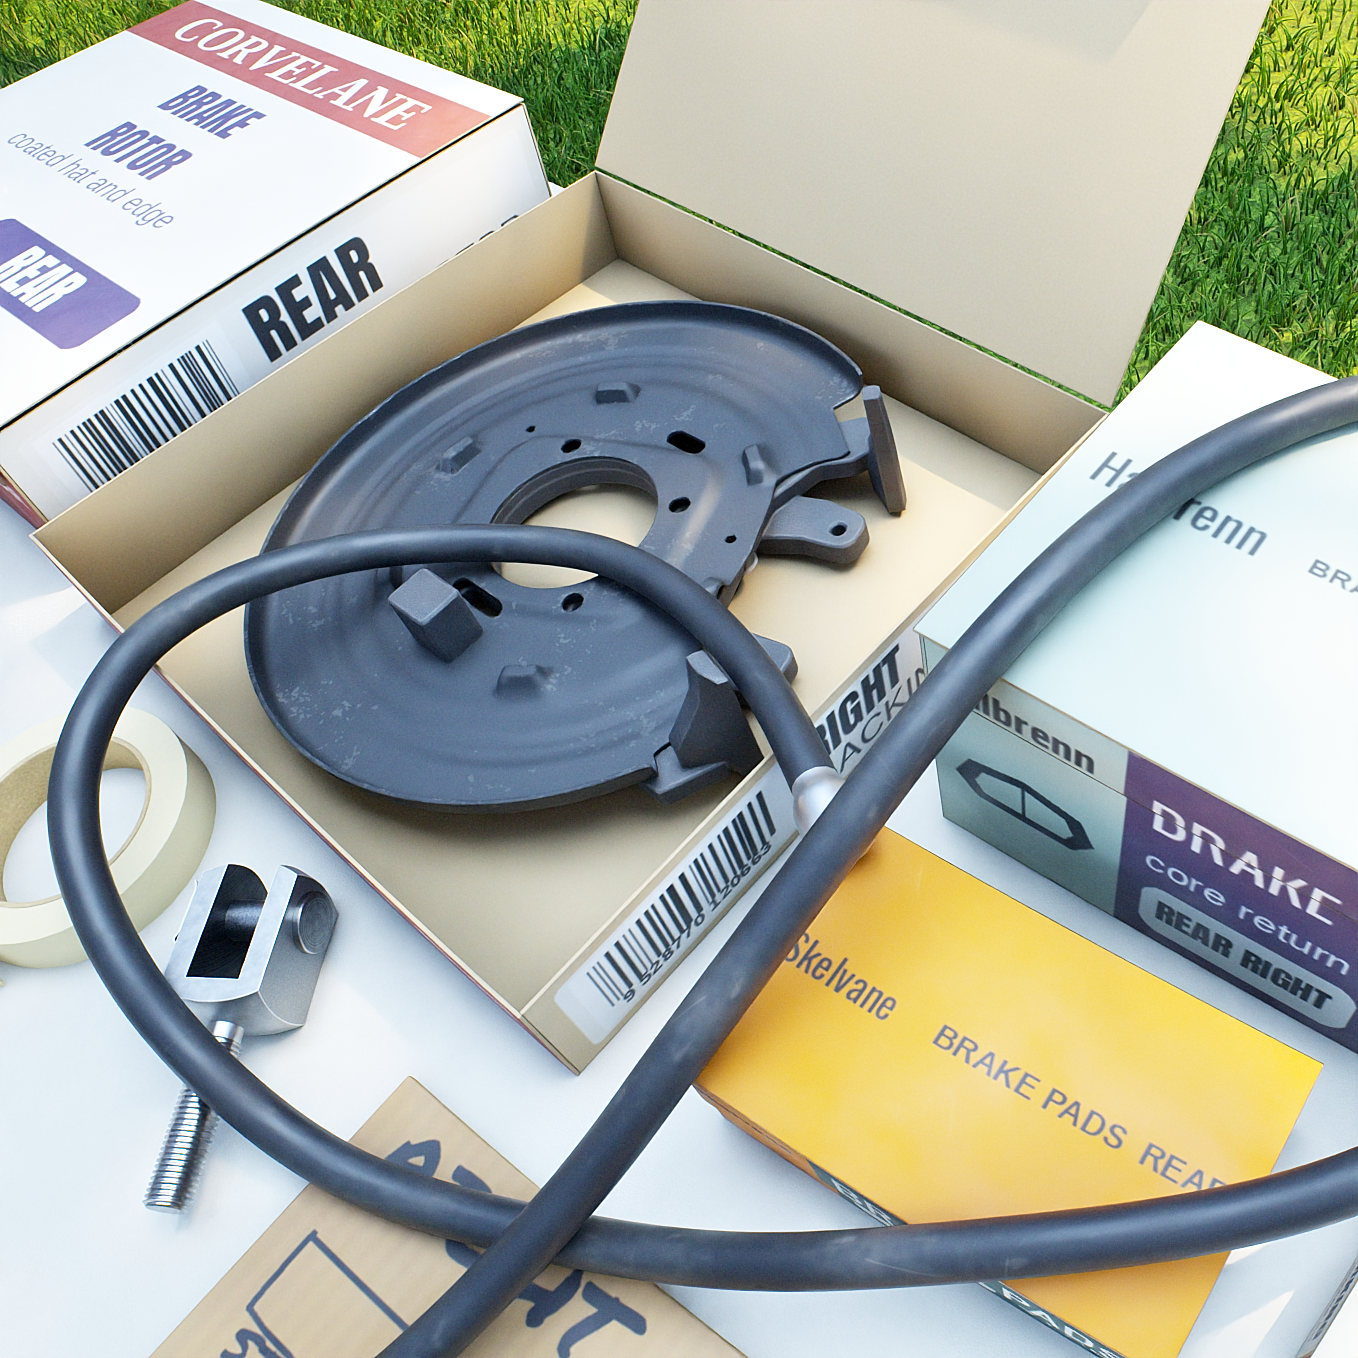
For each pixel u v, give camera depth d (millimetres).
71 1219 369
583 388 619
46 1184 375
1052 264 562
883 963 388
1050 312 566
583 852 475
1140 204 540
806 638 549
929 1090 362
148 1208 358
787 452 583
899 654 493
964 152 572
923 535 591
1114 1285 329
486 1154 393
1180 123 526
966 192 575
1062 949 395
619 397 606
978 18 558
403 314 608
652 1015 437
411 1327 337
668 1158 404
